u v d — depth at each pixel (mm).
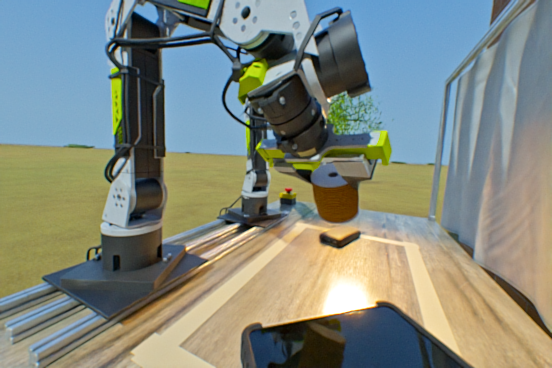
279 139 263
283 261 511
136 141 346
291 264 499
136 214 411
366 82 194
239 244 577
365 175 262
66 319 308
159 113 375
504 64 539
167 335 289
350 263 517
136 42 292
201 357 261
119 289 334
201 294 377
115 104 340
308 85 211
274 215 763
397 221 909
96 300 310
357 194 342
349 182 303
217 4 240
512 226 468
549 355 287
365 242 656
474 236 648
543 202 383
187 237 601
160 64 373
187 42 256
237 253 541
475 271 508
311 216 922
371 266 507
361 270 487
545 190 378
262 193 776
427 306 374
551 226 348
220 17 239
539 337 317
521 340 310
